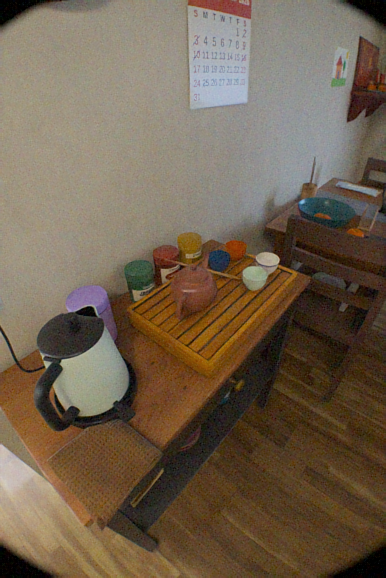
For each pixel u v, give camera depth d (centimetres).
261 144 112.1
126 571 84.9
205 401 56.9
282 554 88.4
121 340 69.2
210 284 65.5
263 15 80.7
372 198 153.0
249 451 120.1
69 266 67.6
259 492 106.7
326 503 101.4
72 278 69.6
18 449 76.5
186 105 74.5
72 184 59.8
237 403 105.4
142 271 73.8
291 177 148.4
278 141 121.9
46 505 102.1
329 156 184.6
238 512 101.2
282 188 144.9
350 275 97.5
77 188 61.1
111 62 54.1
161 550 91.2
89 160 60.4
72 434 50.9
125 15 51.0
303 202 129.4
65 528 95.8
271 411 134.7
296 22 95.5
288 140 128.9
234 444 122.8
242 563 87.0
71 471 44.4
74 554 88.3
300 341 168.6
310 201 131.0
